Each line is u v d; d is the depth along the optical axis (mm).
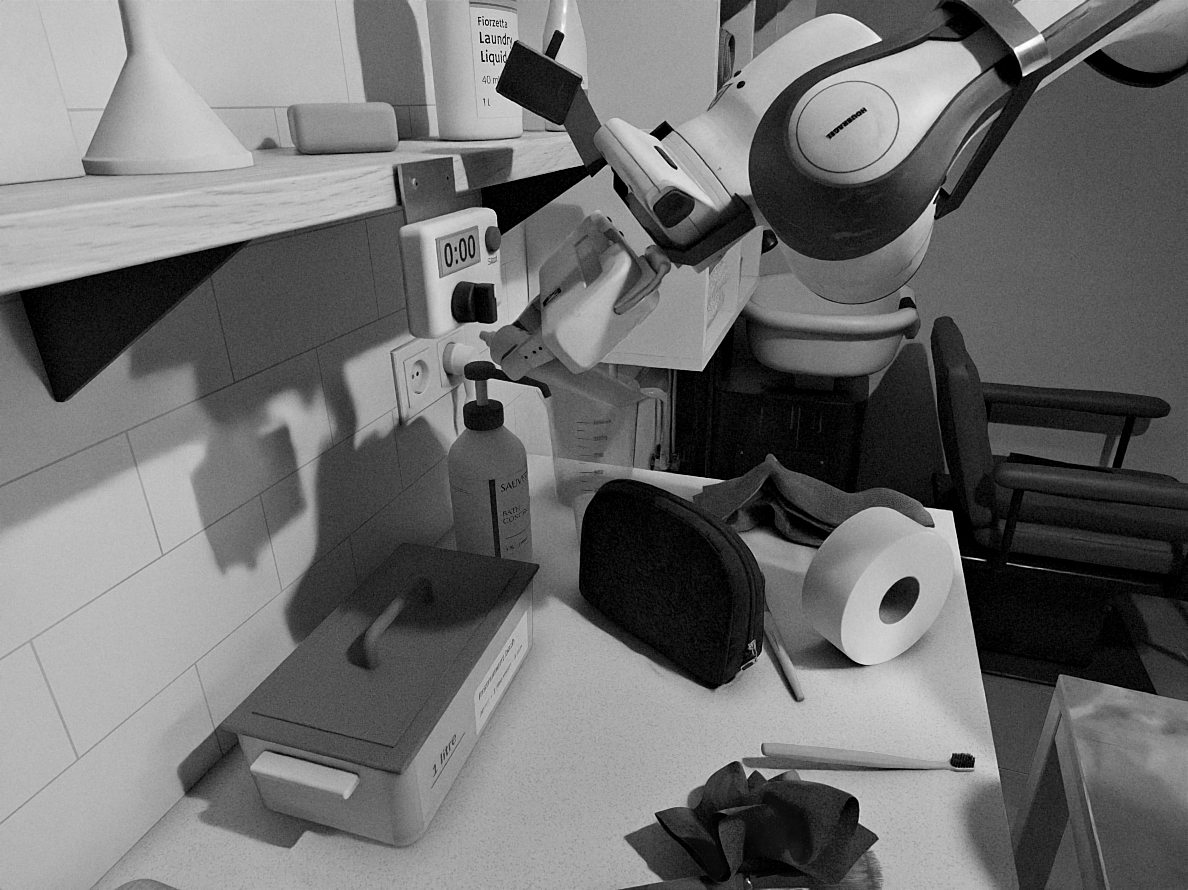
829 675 710
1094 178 1969
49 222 248
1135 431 2173
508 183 924
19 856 474
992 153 417
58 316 432
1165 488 1582
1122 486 1603
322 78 649
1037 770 707
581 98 483
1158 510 1841
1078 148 1955
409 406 833
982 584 1976
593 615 800
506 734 650
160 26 499
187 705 589
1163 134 1887
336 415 722
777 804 516
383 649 615
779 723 657
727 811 489
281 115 610
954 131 366
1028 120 1966
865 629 691
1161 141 1893
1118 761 592
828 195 374
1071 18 360
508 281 1044
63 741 494
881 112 365
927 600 720
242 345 599
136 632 537
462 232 449
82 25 451
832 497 935
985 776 602
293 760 532
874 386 2366
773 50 482
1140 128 1897
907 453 2416
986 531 1818
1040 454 2284
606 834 560
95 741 516
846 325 1702
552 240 1080
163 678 564
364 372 756
